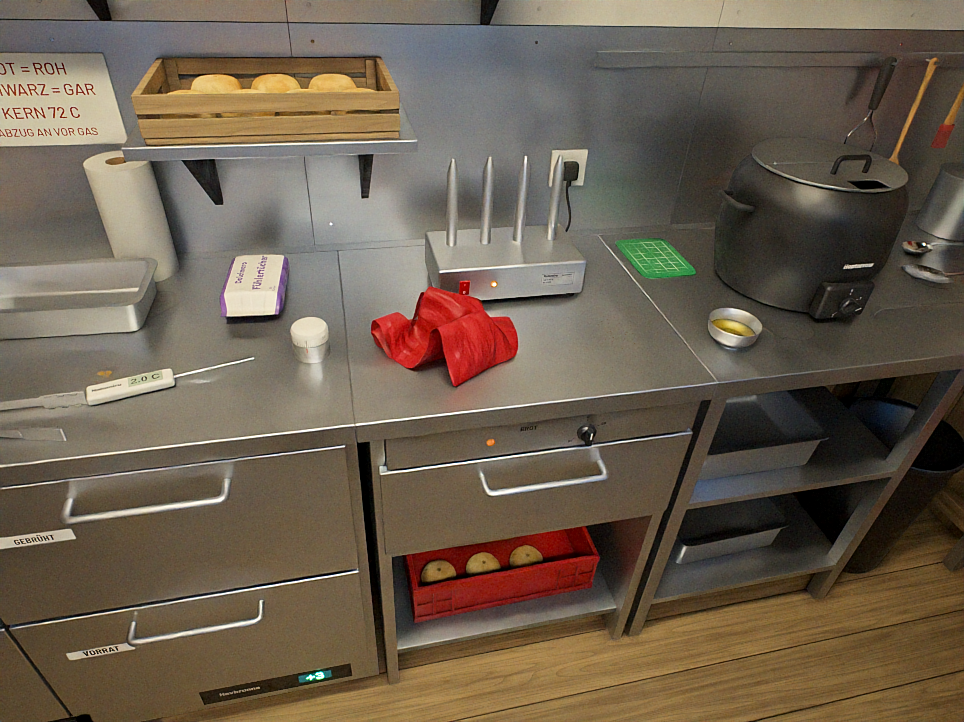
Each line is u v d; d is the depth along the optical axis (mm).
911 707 1540
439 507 1136
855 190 1138
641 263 1429
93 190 1159
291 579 1176
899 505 1634
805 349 1191
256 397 1010
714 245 1409
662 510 1298
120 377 1033
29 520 944
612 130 1423
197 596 1140
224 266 1334
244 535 1066
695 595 1596
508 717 1477
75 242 1307
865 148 1603
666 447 1178
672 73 1375
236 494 1006
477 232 1324
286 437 954
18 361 1053
